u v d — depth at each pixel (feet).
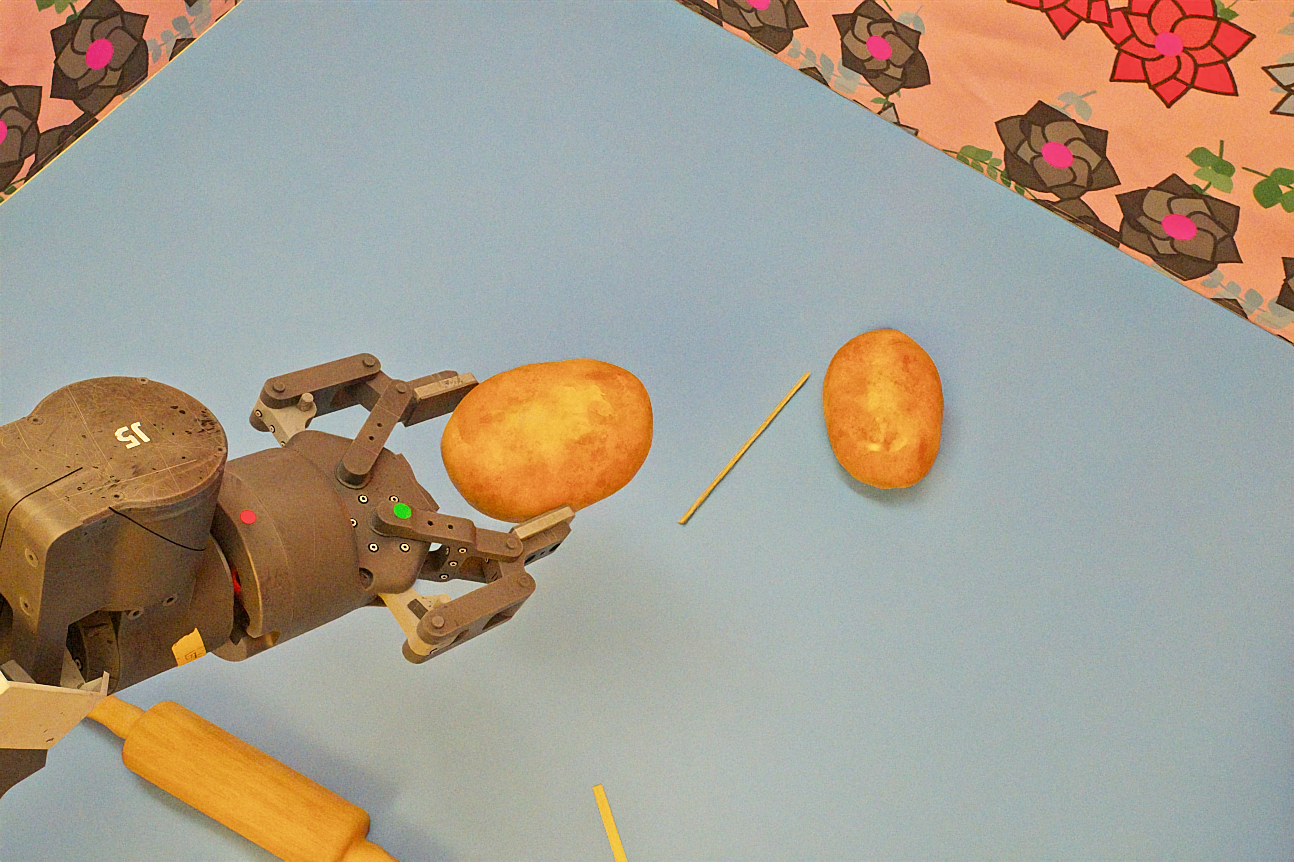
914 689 2.431
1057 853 2.307
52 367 2.683
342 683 2.406
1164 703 2.433
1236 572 2.554
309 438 1.707
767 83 3.074
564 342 2.744
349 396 1.868
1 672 1.284
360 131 2.977
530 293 2.796
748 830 2.308
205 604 1.449
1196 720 2.421
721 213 2.904
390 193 2.902
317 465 1.686
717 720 2.394
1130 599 2.523
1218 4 2.276
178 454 1.290
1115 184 2.748
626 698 2.407
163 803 2.303
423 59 3.077
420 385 1.887
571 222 2.881
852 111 3.043
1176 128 2.536
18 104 2.745
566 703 2.400
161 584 1.330
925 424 2.475
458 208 2.890
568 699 2.404
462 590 2.492
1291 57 2.269
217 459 1.304
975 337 2.777
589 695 2.408
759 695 2.417
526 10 3.154
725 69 3.090
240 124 2.975
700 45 3.121
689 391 2.700
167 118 2.976
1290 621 2.513
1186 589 2.535
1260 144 2.446
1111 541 2.576
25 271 2.783
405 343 2.732
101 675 1.389
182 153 2.934
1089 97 2.610
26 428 1.242
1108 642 2.483
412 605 1.649
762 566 2.531
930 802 2.340
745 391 2.703
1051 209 2.926
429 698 2.397
